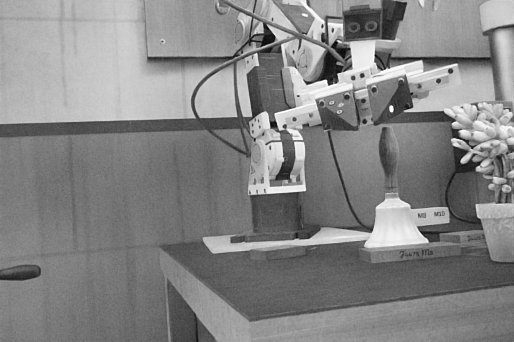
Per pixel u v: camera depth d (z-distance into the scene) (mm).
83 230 976
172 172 1027
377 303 355
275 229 867
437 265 492
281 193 866
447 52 1183
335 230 941
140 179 1010
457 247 550
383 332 355
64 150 978
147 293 998
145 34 1033
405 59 1182
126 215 998
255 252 651
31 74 973
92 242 979
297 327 339
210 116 1055
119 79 1014
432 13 1180
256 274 519
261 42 909
